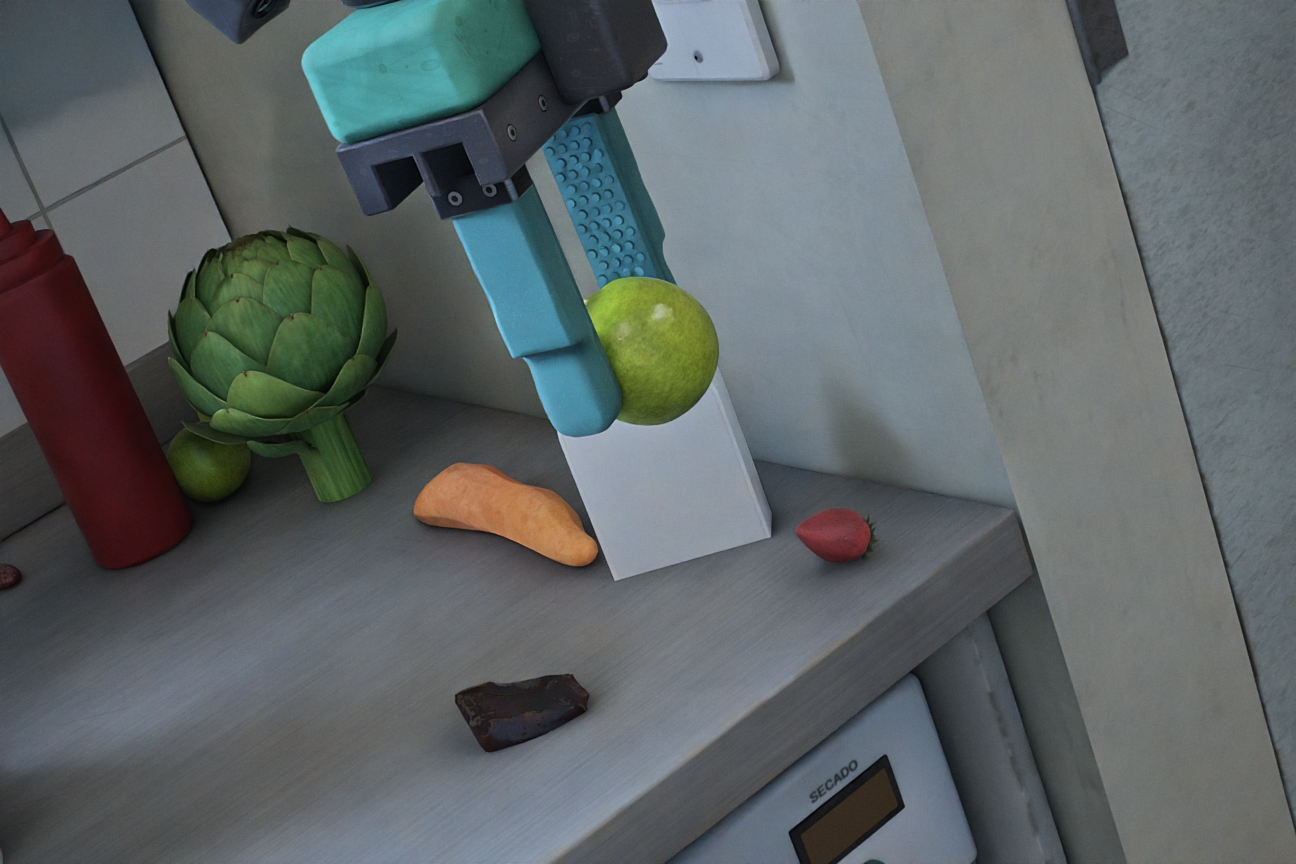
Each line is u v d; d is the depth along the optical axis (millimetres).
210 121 1296
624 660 905
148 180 1311
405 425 1222
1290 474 1015
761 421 1021
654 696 872
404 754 897
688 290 1013
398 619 1009
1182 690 986
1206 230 962
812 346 963
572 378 647
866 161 875
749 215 950
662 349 654
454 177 614
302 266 1100
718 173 951
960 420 912
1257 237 983
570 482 1080
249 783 919
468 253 635
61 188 1280
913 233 875
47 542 1249
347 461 1153
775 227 940
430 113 595
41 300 1118
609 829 806
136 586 1147
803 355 971
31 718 1047
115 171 1298
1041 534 921
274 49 1194
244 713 977
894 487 961
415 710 927
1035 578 926
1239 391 987
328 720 945
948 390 908
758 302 977
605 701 881
